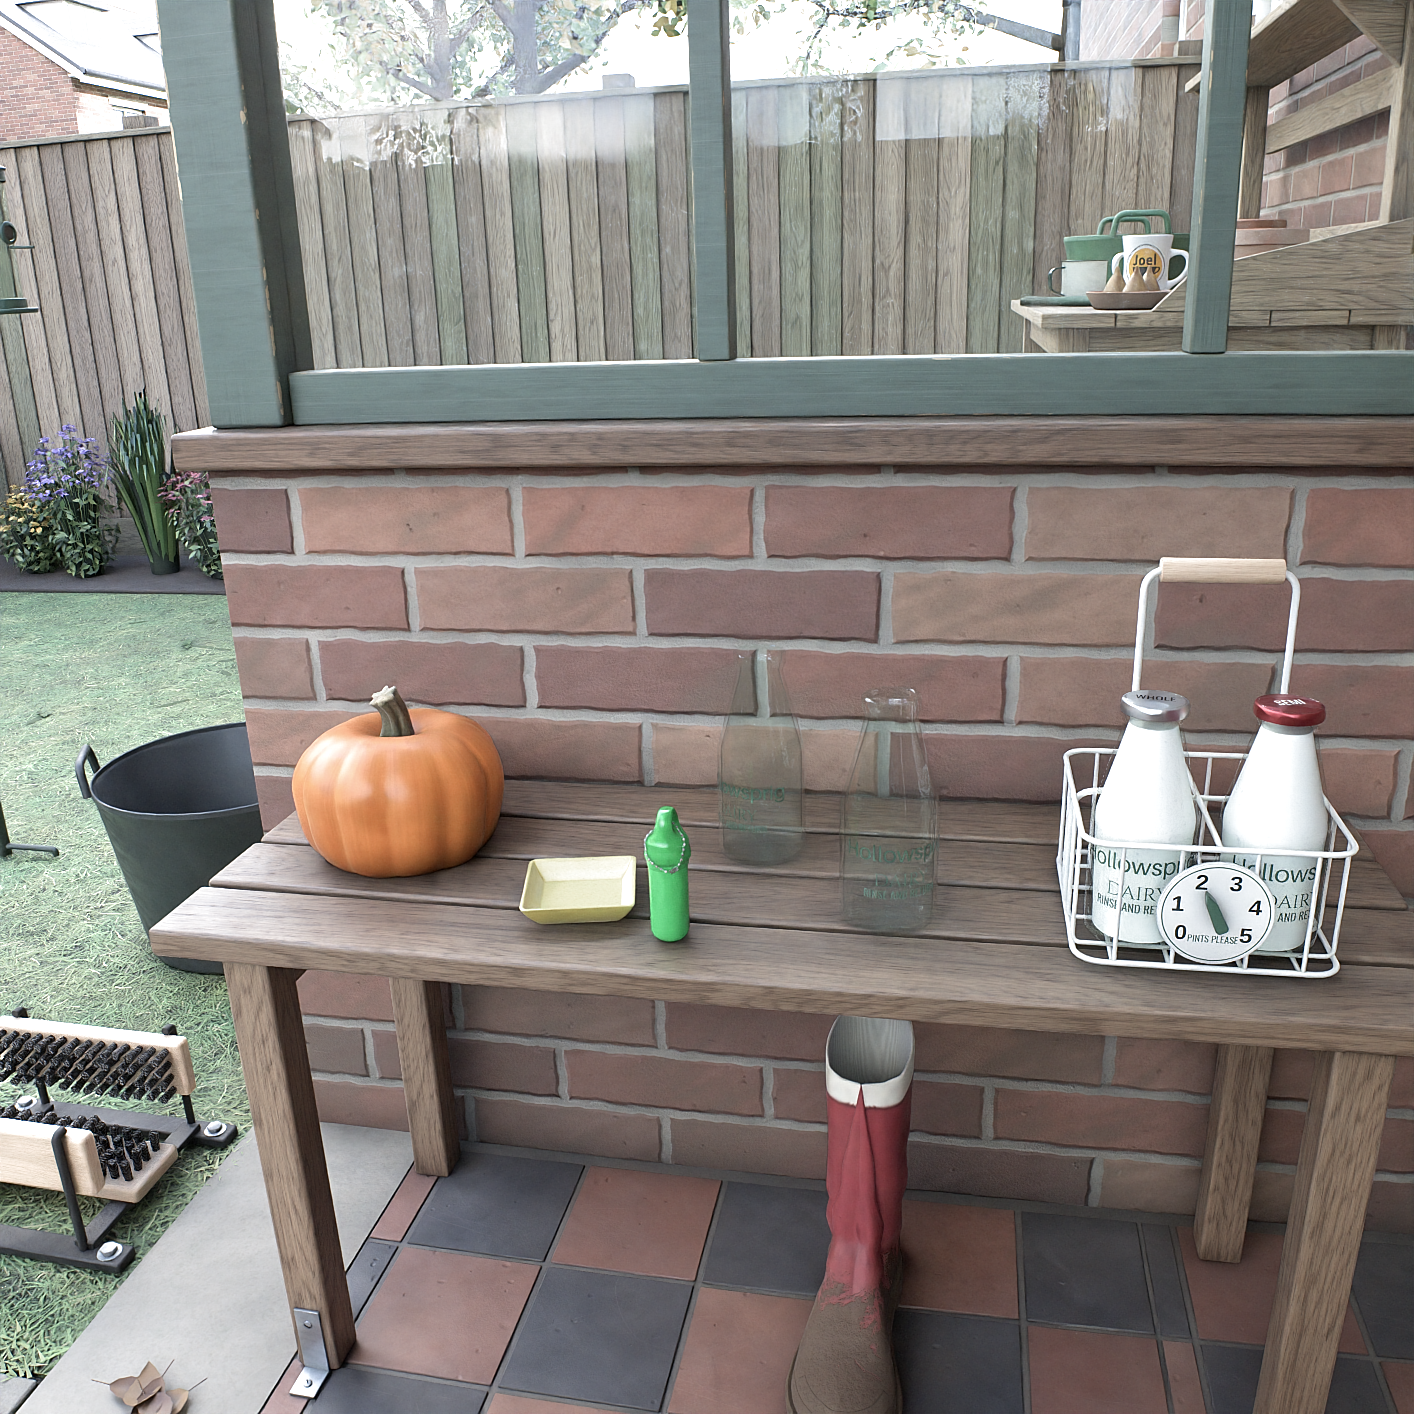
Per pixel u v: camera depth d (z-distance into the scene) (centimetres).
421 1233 125.5
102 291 443.8
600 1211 127.8
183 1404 104.8
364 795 97.8
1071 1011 81.3
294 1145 101.0
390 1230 125.9
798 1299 115.6
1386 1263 116.1
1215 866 80.6
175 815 164.5
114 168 428.9
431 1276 119.7
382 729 104.6
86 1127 122.5
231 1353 111.0
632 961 88.4
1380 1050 77.8
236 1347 111.7
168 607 394.1
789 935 91.2
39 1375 110.3
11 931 191.3
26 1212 130.7
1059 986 83.2
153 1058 134.2
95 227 436.4
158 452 424.5
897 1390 103.7
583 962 88.5
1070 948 86.8
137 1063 135.8
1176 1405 102.4
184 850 167.2
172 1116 146.3
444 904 98.7
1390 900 92.5
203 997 171.6
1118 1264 118.0
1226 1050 110.8
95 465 467.9
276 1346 111.7
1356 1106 81.0
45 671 329.4
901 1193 109.9
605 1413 104.1
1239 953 82.2
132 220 433.3
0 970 179.9
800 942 90.1
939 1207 126.6
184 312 441.0
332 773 99.3
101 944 186.7
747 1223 125.5
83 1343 113.2
